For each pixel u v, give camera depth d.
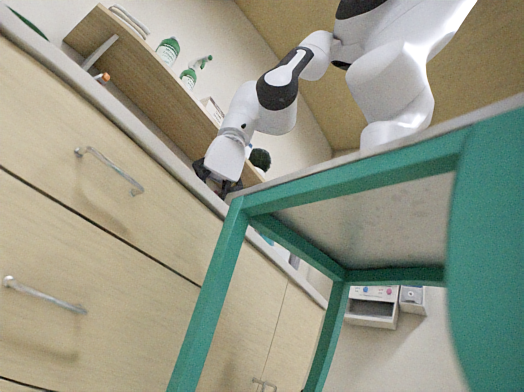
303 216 0.567
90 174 0.455
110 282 0.480
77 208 0.442
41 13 0.867
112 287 0.483
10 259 0.383
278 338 0.839
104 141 0.469
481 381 0.202
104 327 0.475
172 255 0.568
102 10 0.760
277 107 0.671
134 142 0.508
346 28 0.713
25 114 0.390
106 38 0.872
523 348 0.201
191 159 1.328
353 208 0.478
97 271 0.465
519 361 0.199
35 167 0.402
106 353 0.478
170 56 0.995
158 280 0.546
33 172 0.400
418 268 0.538
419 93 0.551
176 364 0.504
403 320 1.518
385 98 0.544
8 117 0.375
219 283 0.527
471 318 0.211
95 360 0.465
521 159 0.244
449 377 1.358
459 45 1.517
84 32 0.868
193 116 1.072
